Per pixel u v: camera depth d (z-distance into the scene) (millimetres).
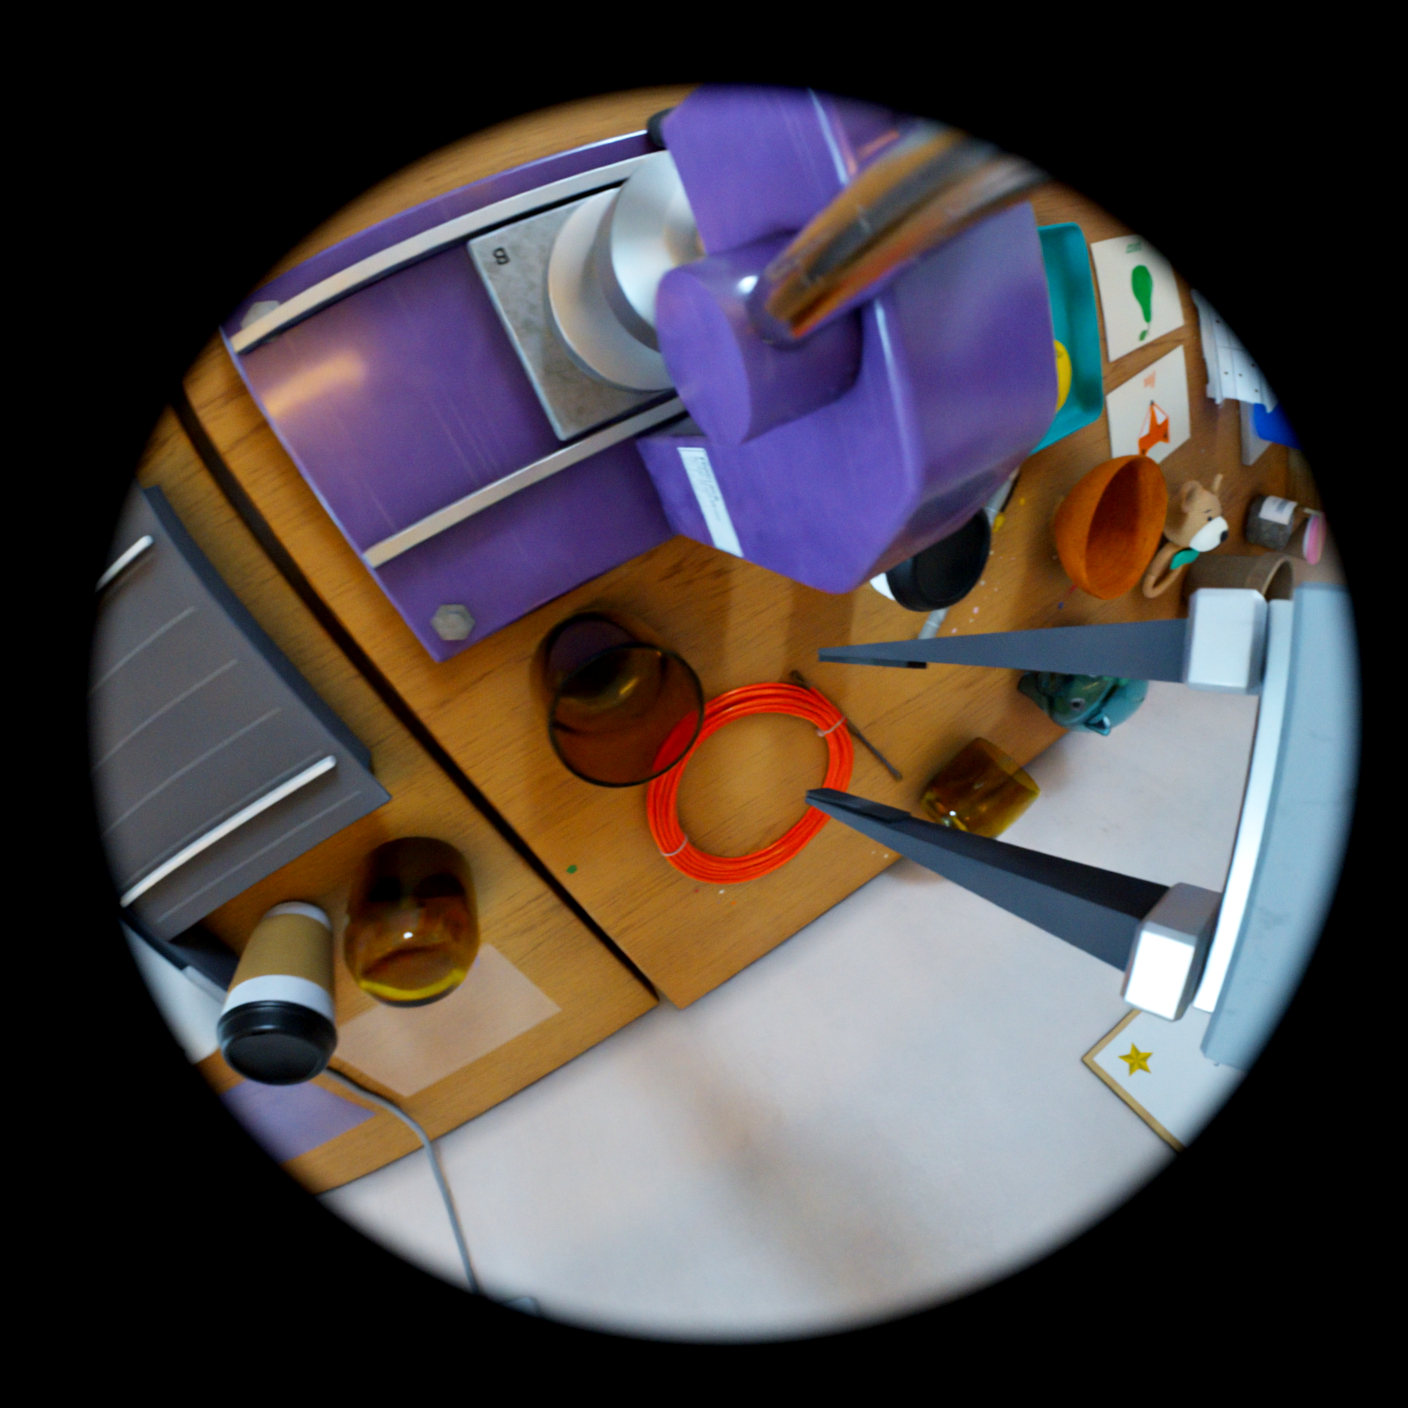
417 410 229
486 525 263
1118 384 421
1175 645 93
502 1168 458
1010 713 540
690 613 345
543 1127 479
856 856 528
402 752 324
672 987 494
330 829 284
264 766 256
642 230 156
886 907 543
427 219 196
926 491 123
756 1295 329
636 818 395
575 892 400
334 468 224
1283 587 545
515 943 421
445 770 342
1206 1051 78
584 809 373
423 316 214
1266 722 84
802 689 407
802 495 163
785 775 441
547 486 267
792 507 172
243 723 244
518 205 202
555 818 366
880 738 471
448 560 262
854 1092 423
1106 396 419
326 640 280
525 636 307
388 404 223
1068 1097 364
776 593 366
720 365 104
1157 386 441
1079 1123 348
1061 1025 405
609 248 162
